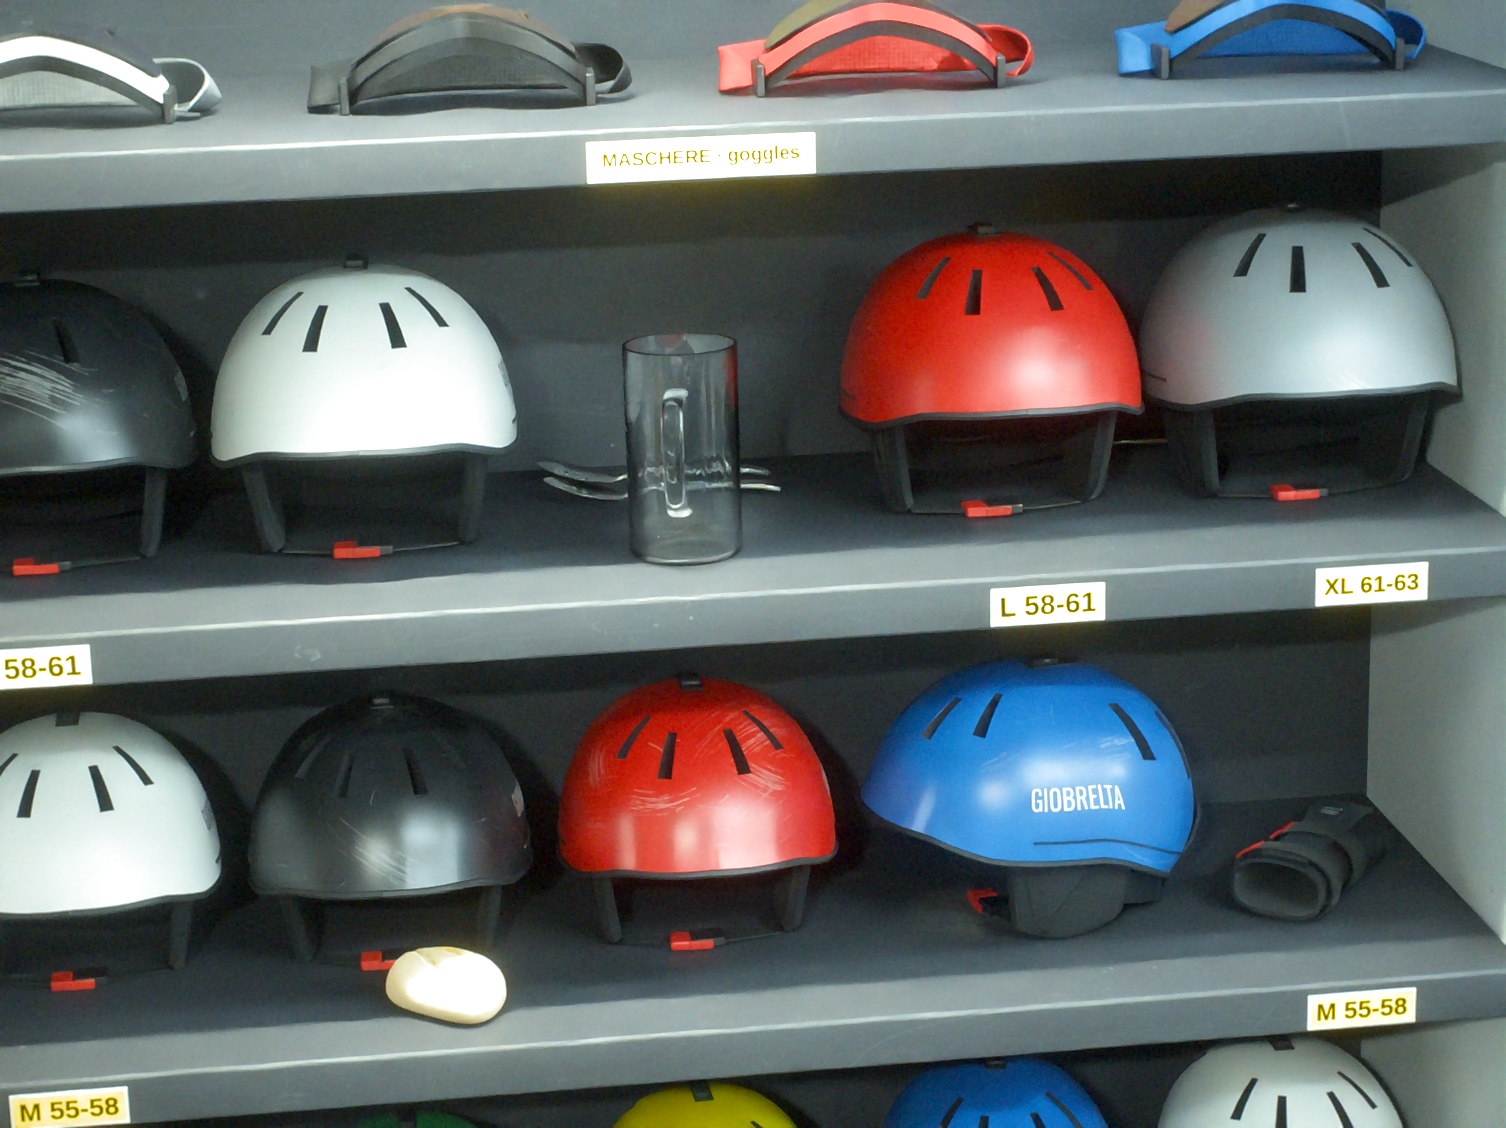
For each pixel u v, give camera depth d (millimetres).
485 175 2236
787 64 2359
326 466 2589
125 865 2436
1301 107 2297
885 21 2372
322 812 2457
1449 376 2477
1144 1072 2937
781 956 2560
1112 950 2553
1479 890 2606
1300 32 2532
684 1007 2468
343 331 2361
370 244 2654
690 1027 2431
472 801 2482
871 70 2503
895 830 2539
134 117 2372
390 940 2616
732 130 2250
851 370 2506
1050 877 2547
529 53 2322
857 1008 2457
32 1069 2390
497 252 2669
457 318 2416
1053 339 2417
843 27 2350
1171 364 2500
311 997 2507
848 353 2524
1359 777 2888
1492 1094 2604
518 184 2241
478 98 2424
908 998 2472
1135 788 2534
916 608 2358
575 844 2526
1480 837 2596
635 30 2636
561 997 2493
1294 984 2478
